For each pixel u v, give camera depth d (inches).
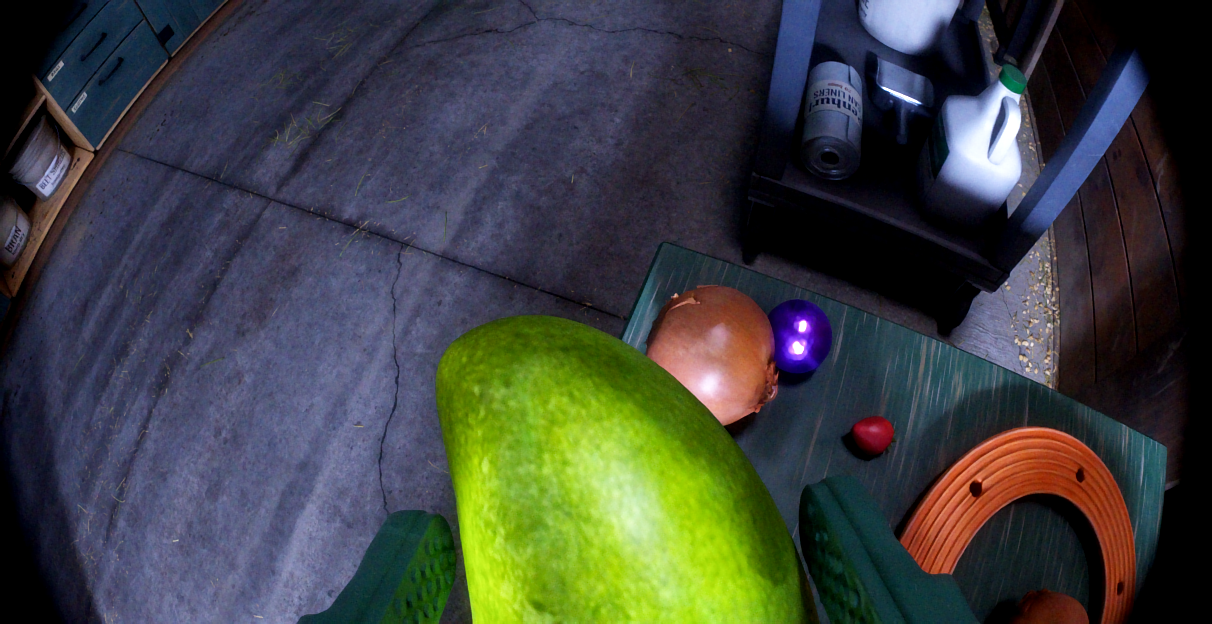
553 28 52.94
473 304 39.54
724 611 3.13
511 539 3.52
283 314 41.05
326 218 44.82
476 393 3.93
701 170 42.76
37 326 46.17
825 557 3.22
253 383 38.64
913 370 12.50
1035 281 35.66
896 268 37.55
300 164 48.48
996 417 11.62
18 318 47.93
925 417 11.95
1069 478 9.79
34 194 55.10
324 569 32.12
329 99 52.48
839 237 39.09
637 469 3.51
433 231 42.72
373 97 51.35
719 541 3.34
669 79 47.66
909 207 31.07
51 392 41.09
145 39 54.75
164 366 40.38
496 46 52.51
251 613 30.73
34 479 36.34
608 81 48.26
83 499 35.10
